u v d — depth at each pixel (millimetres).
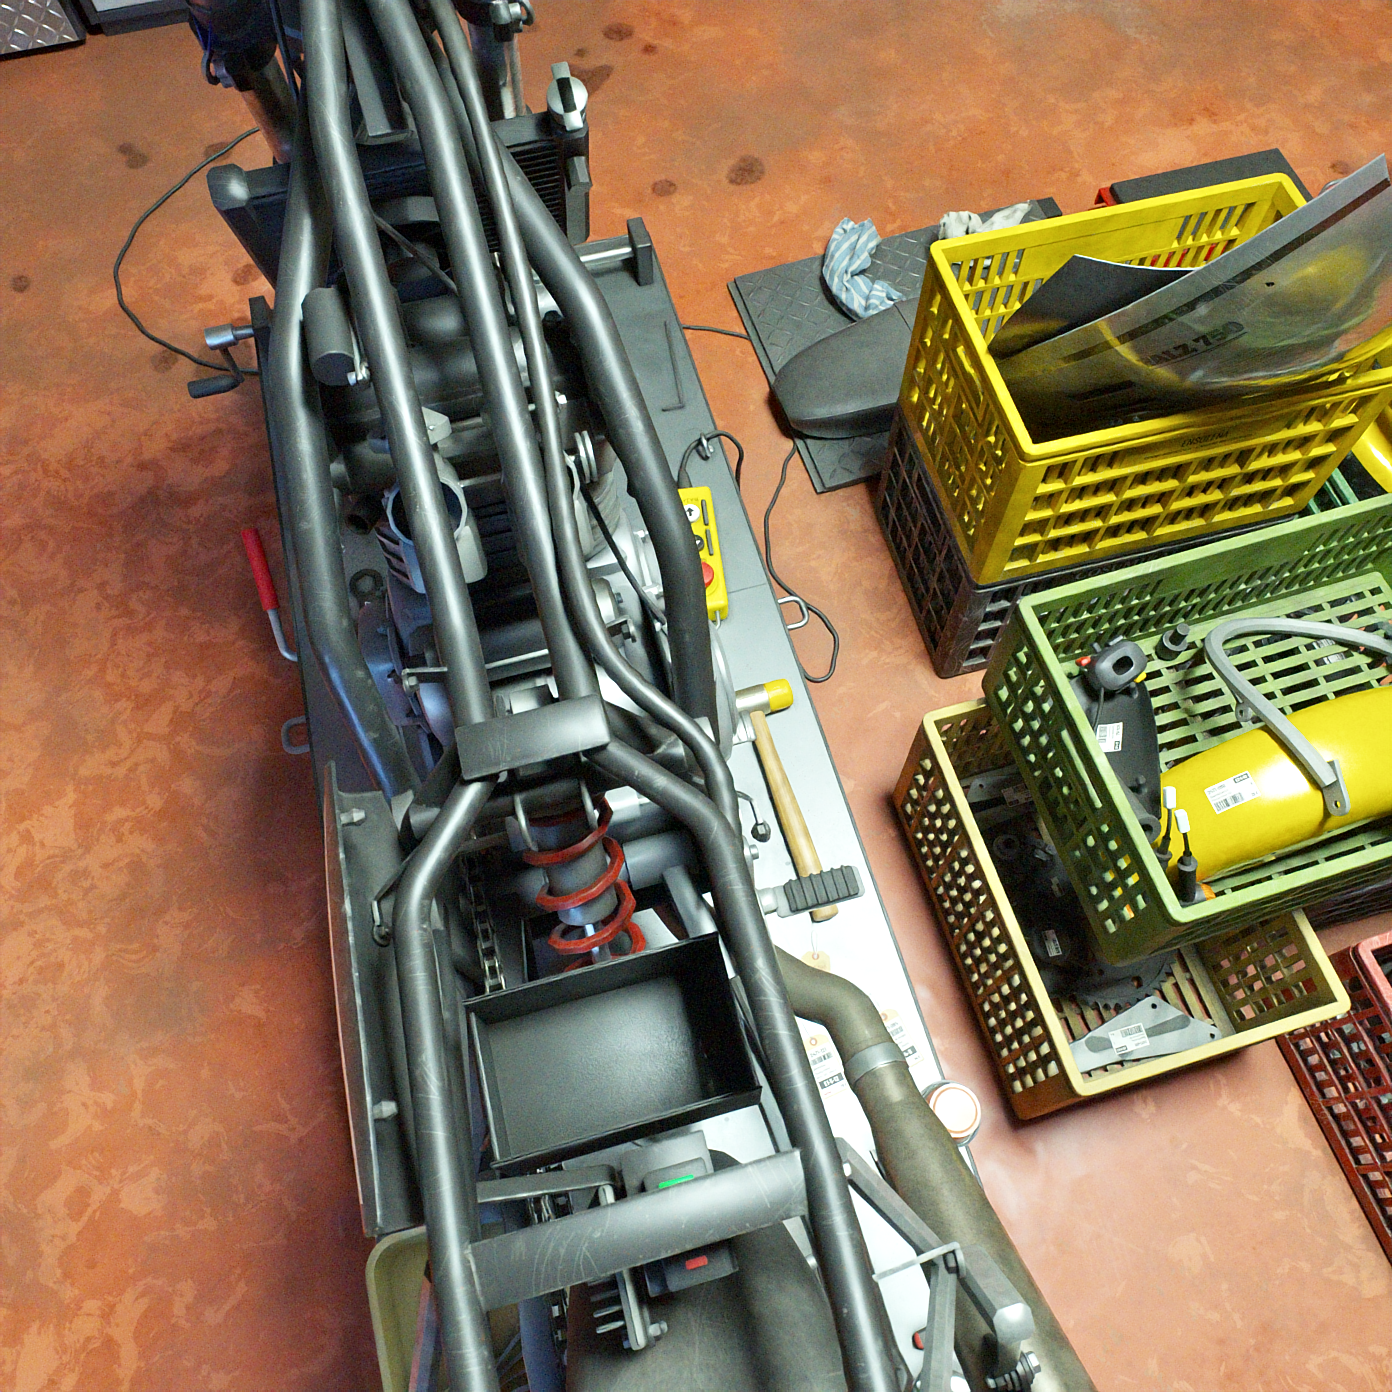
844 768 1789
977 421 1446
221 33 859
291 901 1710
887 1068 987
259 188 926
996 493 1432
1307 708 1293
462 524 792
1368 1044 1392
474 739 686
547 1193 654
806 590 1929
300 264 790
